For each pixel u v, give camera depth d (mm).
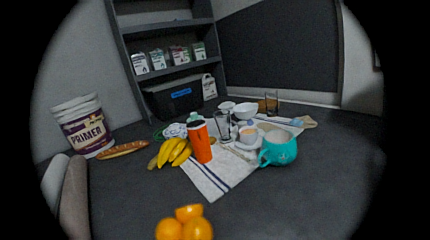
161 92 1163
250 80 1395
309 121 766
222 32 1425
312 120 777
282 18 952
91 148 929
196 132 591
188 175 615
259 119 941
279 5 927
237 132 848
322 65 882
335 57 806
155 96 1147
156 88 1122
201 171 617
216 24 1441
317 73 926
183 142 717
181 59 1359
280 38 1024
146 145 907
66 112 804
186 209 391
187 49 1461
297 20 885
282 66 1101
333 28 748
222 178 558
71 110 815
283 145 498
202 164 655
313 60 913
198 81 1320
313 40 864
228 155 675
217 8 1352
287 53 1031
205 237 328
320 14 767
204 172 608
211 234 346
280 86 1180
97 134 944
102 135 976
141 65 1184
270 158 533
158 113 1273
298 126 765
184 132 842
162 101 1189
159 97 1166
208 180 563
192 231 327
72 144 895
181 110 1310
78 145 894
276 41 1057
